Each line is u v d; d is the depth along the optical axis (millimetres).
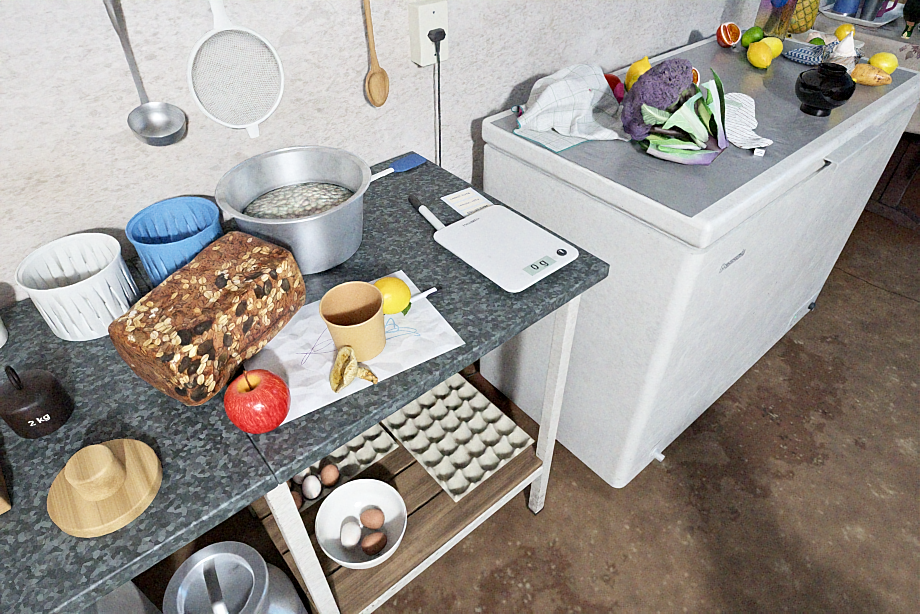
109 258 911
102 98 876
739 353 1631
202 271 777
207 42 934
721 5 1898
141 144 948
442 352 831
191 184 1040
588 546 1476
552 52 1483
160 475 671
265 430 705
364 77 1161
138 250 888
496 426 1422
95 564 598
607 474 1524
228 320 731
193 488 667
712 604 1362
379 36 1135
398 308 849
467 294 929
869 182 1632
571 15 1458
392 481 1334
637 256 1104
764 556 1449
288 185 1068
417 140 1339
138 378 797
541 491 1468
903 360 1957
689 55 1604
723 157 1134
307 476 1269
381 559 1127
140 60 883
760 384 1883
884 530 1494
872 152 1470
